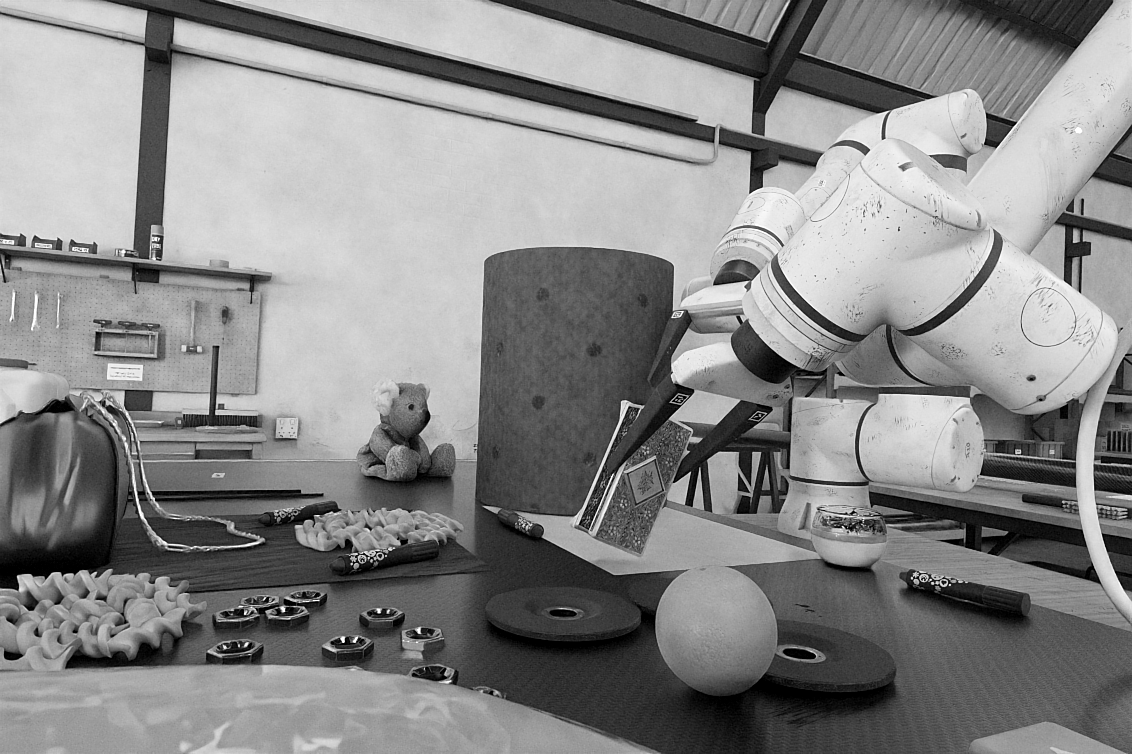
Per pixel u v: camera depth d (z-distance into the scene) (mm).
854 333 558
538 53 5150
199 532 826
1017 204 659
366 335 4627
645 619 583
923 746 386
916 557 1299
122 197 4046
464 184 4911
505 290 1097
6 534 603
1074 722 425
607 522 723
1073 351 514
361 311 4614
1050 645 563
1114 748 367
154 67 4107
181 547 751
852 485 1430
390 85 4695
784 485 5945
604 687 445
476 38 4949
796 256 555
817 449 1445
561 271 1051
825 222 537
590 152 5332
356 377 4600
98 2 3997
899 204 493
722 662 411
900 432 1314
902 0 6094
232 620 518
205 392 4202
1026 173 665
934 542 1451
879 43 6333
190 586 614
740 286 941
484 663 475
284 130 4415
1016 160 675
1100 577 575
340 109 4558
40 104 3882
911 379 639
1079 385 520
